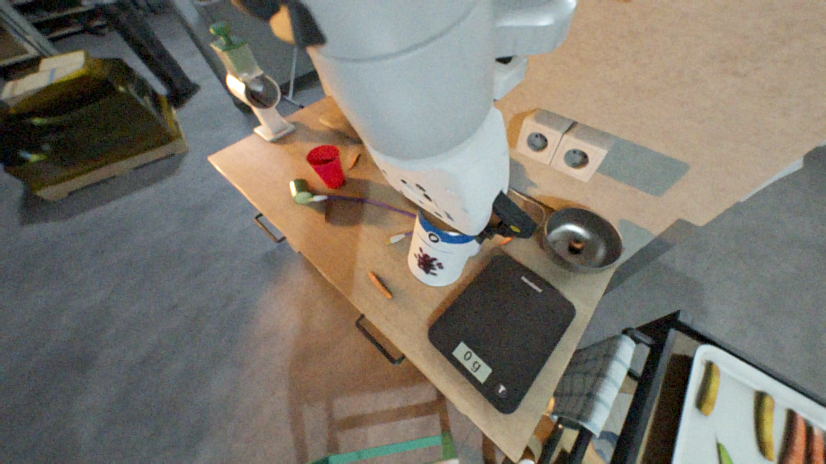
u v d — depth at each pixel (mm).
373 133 114
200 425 1101
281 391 1164
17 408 1156
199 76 2957
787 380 452
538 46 128
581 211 530
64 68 1777
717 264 1454
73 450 1065
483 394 392
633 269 576
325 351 1254
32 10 3637
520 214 192
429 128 107
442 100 96
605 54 372
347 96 98
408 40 75
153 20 4117
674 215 449
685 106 352
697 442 416
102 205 1849
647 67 352
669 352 483
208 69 3054
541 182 590
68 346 1302
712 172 378
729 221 1617
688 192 414
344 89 95
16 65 2513
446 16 74
